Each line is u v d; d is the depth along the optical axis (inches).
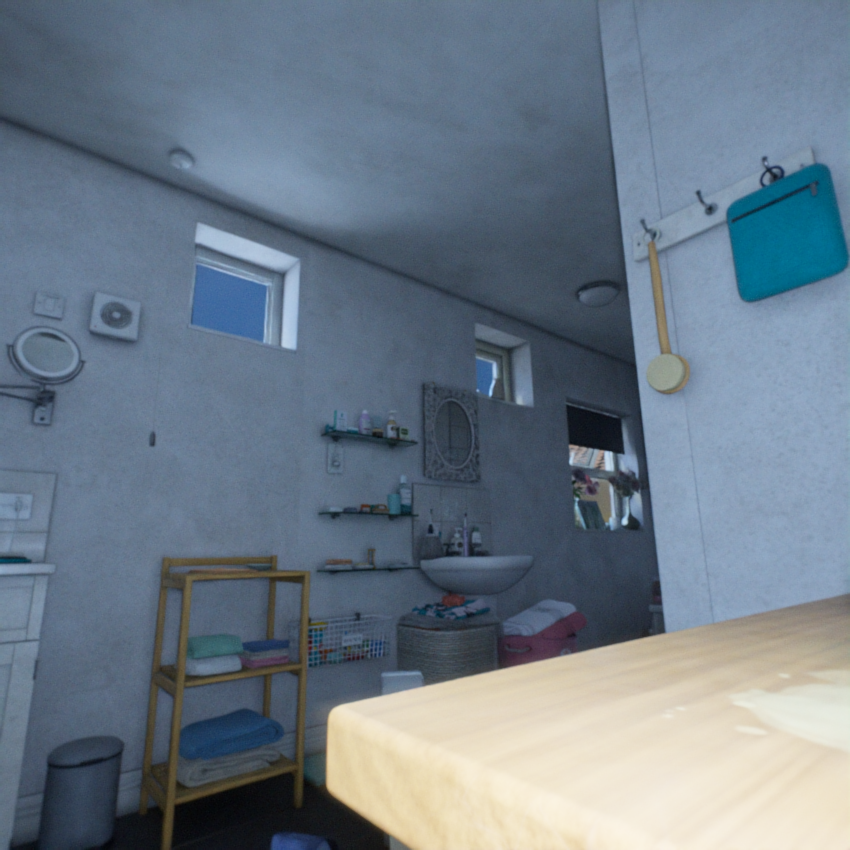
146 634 77.02
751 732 5.04
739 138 42.79
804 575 35.58
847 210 36.39
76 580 72.90
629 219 49.82
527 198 96.71
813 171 35.89
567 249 113.36
